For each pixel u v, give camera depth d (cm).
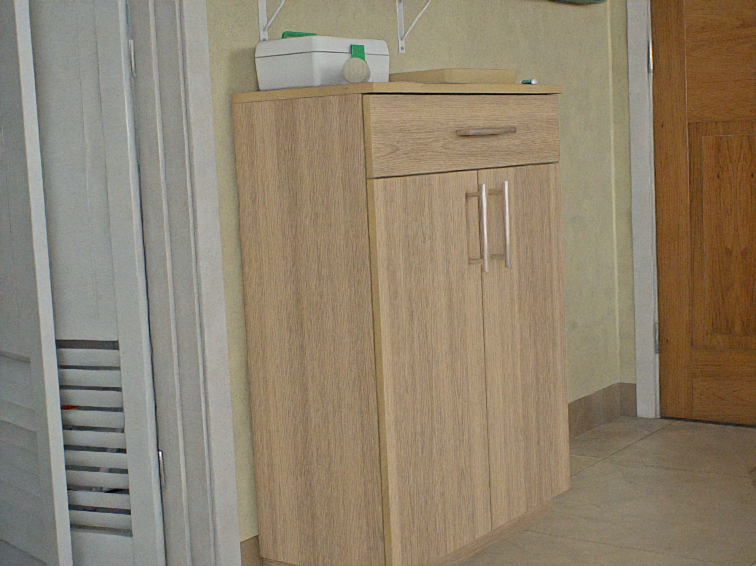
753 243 339.1
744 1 332.4
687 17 342.4
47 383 212.3
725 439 334.1
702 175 345.6
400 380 219.8
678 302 353.9
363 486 221.0
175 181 223.4
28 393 221.3
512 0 312.1
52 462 213.8
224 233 229.8
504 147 246.7
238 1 231.1
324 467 226.0
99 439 236.6
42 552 222.6
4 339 224.3
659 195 353.5
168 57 220.7
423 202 224.1
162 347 230.6
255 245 229.6
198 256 223.3
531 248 256.6
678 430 346.6
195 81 220.9
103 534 238.1
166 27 220.1
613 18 355.2
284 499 232.9
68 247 233.0
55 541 215.8
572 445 335.6
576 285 344.6
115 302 230.5
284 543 234.3
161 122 223.5
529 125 254.5
